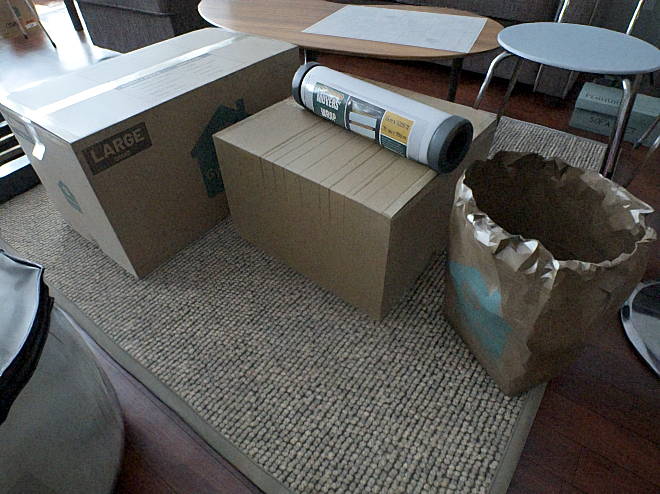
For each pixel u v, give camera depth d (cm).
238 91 104.5
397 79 202.5
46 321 50.8
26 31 292.3
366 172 81.0
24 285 51.7
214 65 104.4
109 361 87.5
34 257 109.4
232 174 97.8
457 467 69.3
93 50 251.4
